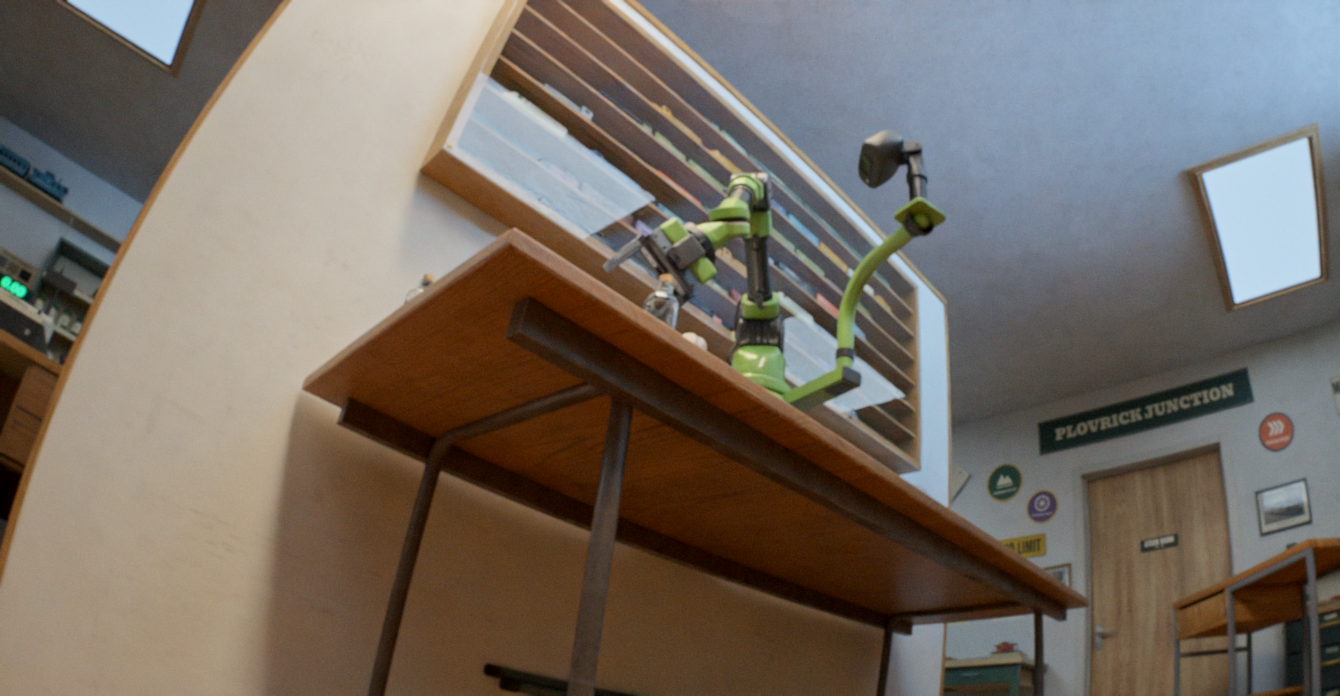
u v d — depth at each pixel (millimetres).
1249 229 2808
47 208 3346
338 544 1013
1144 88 2334
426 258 1262
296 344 1045
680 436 944
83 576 706
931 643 2218
